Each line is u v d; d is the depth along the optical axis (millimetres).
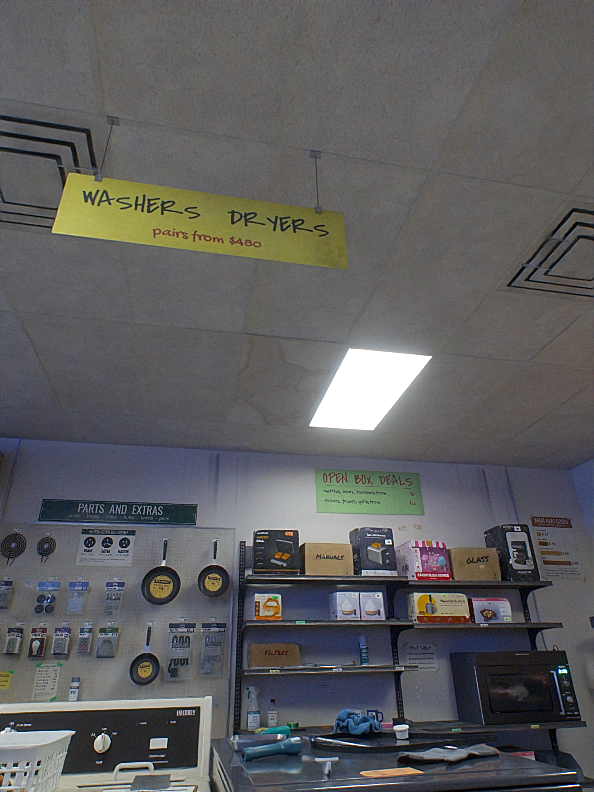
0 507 3893
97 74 1612
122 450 4289
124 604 3726
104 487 4117
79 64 1586
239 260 2370
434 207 2113
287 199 2064
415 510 4553
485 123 1786
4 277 2445
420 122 1777
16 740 1214
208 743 1420
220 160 1898
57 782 1154
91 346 2986
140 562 3882
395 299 2647
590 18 1498
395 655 3932
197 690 3564
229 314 2736
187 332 2876
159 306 2663
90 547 3860
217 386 3441
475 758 1137
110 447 4281
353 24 1501
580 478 4948
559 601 4423
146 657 3531
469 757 1150
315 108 1727
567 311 2765
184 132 1792
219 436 4199
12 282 2478
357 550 3916
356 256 2363
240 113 1738
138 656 3500
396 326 2860
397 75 1634
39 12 1459
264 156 1886
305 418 3919
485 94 1695
